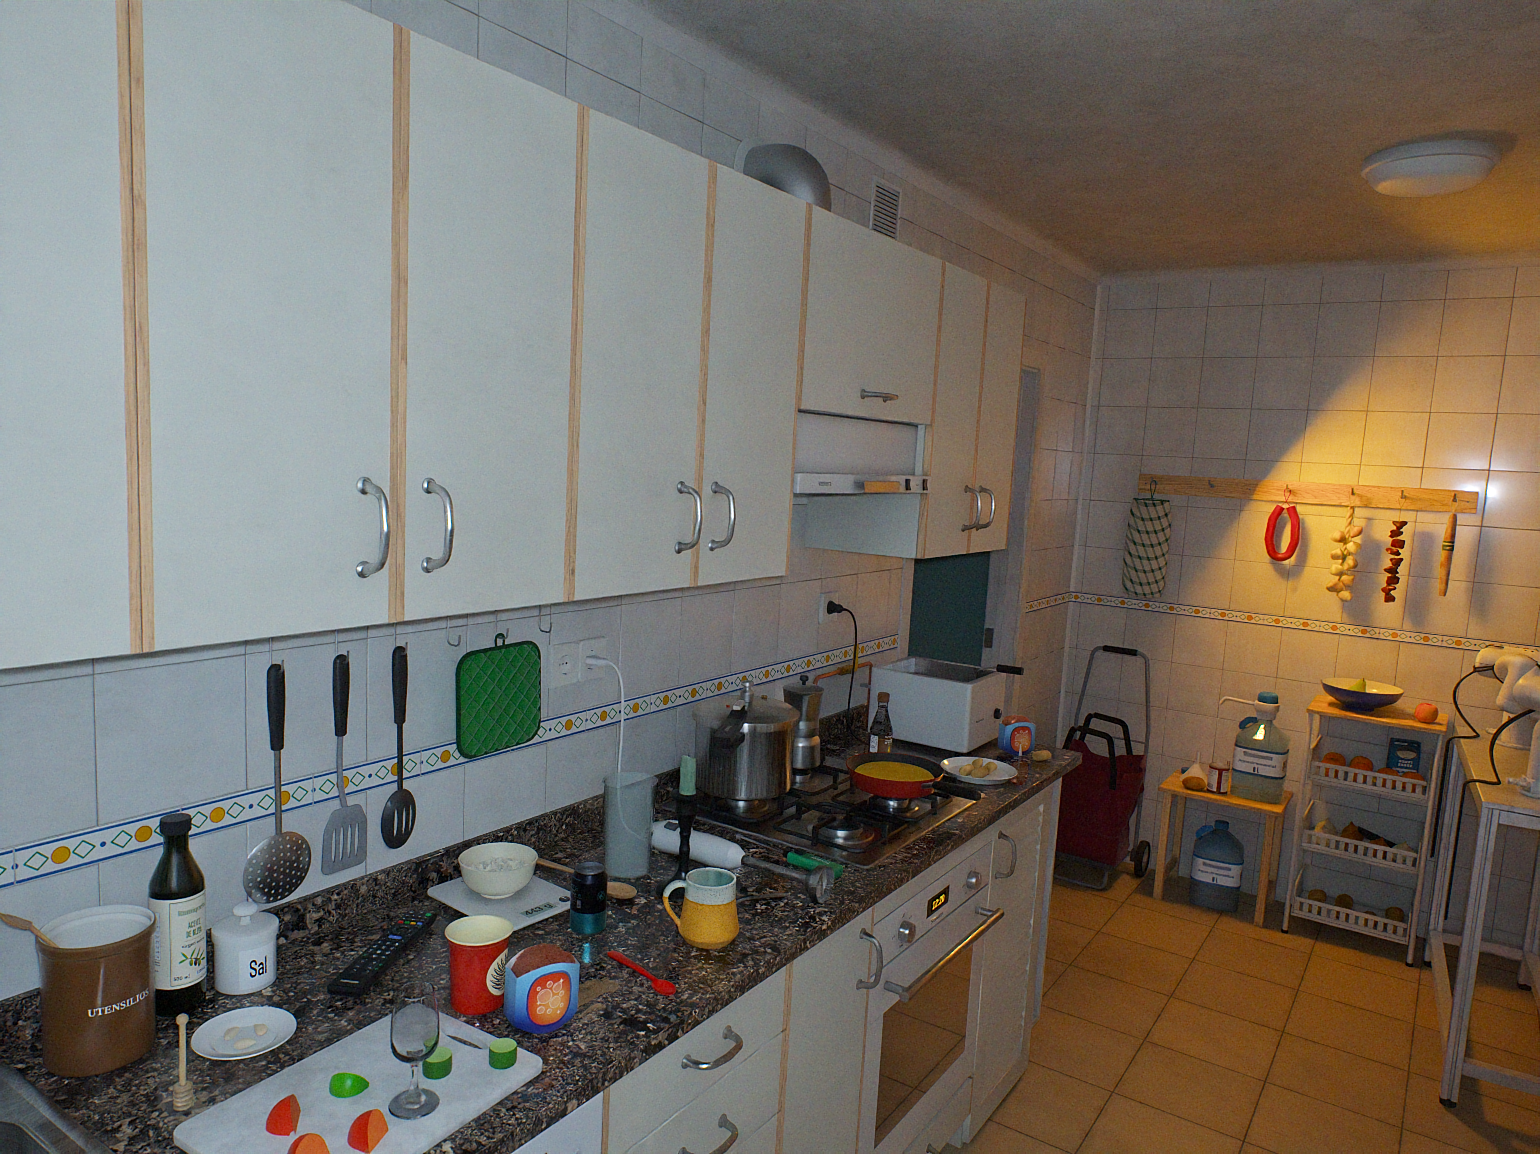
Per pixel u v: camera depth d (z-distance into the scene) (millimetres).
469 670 1764
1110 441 4471
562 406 1492
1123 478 4452
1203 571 4300
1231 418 4199
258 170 1095
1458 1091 2863
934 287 2422
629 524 1640
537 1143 1265
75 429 980
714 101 2220
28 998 1302
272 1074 1268
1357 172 2811
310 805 1612
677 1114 1517
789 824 2204
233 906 1527
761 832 2149
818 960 1822
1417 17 1868
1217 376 4216
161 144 1014
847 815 2204
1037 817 2752
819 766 2587
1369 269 3897
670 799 2340
